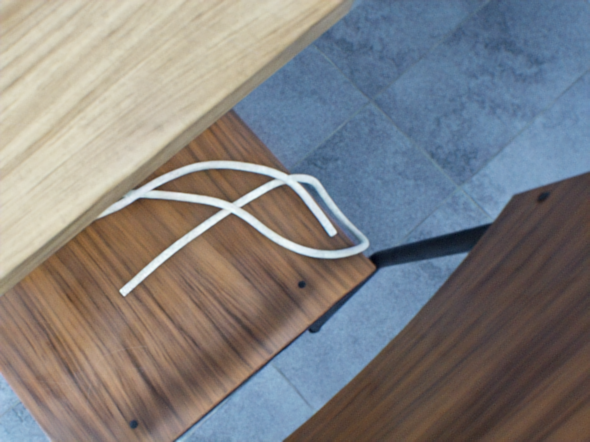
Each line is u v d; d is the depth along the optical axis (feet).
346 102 3.592
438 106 3.593
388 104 3.592
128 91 0.898
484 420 0.751
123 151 0.878
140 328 1.814
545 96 3.614
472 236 1.387
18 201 0.859
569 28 3.716
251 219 1.854
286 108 3.580
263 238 1.879
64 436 1.744
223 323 1.820
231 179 1.920
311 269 1.859
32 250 0.847
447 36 3.701
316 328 3.152
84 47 0.914
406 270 3.372
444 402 0.857
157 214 1.893
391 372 1.076
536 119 3.582
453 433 0.774
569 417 0.645
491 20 3.723
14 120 0.886
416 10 3.733
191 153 1.938
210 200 1.862
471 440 0.734
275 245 1.875
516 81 3.634
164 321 1.819
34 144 0.879
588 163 3.523
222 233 1.881
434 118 3.576
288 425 3.183
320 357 3.262
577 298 0.818
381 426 0.930
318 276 1.854
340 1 0.939
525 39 3.696
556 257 0.949
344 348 3.274
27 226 0.852
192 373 1.787
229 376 1.786
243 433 3.172
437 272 3.372
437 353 1.003
